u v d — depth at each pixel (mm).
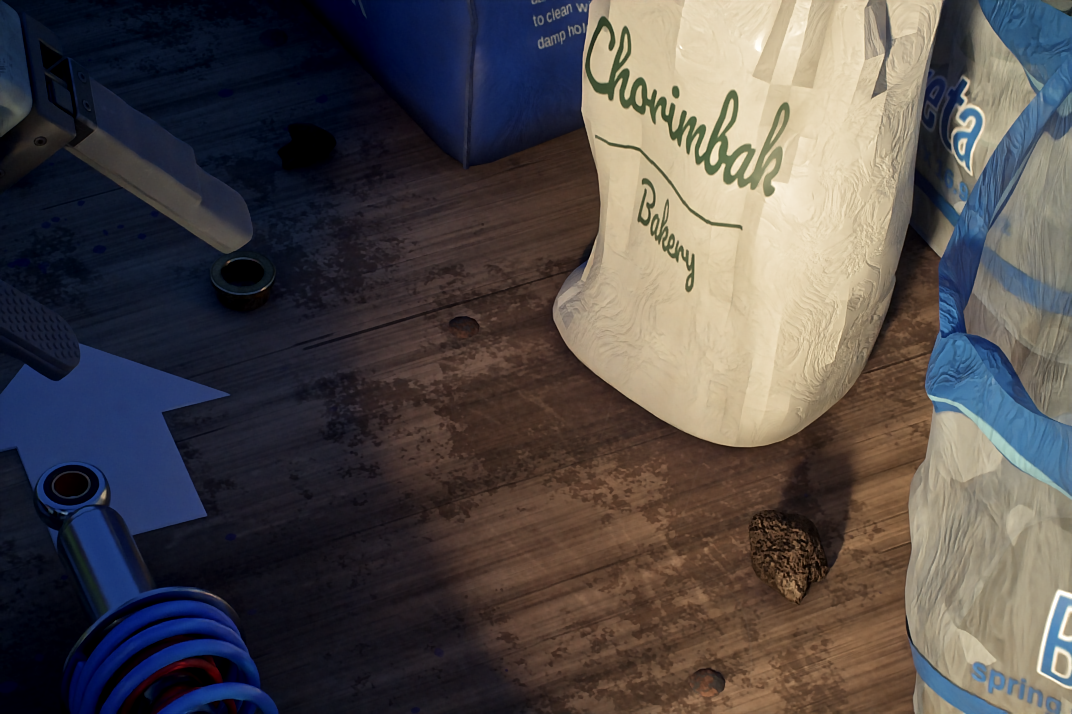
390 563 1384
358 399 1462
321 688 1327
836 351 1406
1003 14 1413
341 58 1659
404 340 1494
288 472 1424
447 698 1326
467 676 1336
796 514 1384
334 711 1318
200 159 1590
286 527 1398
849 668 1349
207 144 1600
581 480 1428
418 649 1346
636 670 1343
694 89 1355
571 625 1361
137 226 1549
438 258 1541
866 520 1417
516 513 1411
